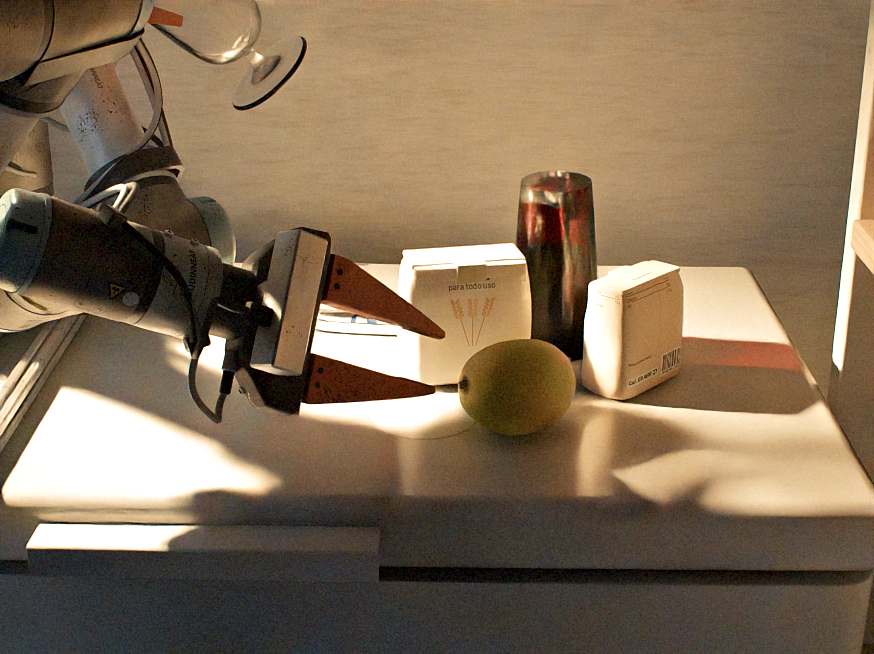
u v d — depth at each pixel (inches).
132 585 38.11
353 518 36.97
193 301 33.59
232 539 36.40
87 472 38.38
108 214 32.44
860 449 49.74
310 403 36.50
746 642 38.30
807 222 58.11
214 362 45.84
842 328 48.29
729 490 37.38
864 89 45.71
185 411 42.20
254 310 33.10
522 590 37.85
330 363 36.47
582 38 55.49
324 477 38.12
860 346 48.25
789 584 37.61
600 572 38.23
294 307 33.51
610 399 43.03
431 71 56.14
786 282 59.13
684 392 43.52
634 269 43.43
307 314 33.79
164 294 33.19
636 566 37.38
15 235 31.18
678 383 44.19
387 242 58.92
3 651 39.06
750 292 52.26
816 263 58.78
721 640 38.30
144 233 33.29
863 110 45.82
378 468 38.63
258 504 37.04
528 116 56.73
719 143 56.95
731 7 54.87
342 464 38.86
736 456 39.30
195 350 32.90
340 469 38.58
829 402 49.96
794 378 44.55
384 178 57.87
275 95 56.67
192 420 41.59
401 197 58.16
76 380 44.43
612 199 57.96
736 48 55.47
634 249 58.76
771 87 56.02
